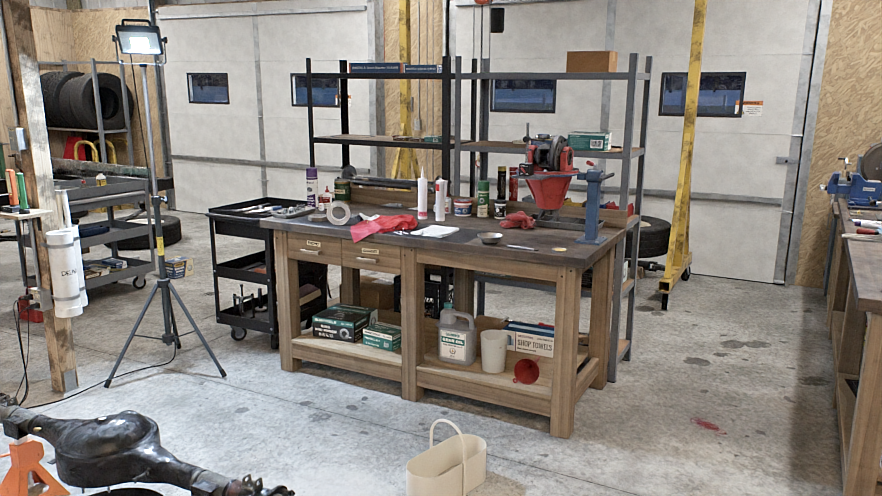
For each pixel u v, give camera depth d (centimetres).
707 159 576.8
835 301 442.9
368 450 308.9
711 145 573.2
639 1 576.4
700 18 491.0
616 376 389.4
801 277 567.1
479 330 401.8
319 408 348.4
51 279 351.0
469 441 294.4
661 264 585.5
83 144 890.9
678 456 306.3
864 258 288.6
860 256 291.9
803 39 528.7
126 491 262.8
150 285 557.5
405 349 351.4
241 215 404.0
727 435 325.2
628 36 585.9
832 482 288.3
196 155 845.3
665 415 344.0
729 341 444.5
